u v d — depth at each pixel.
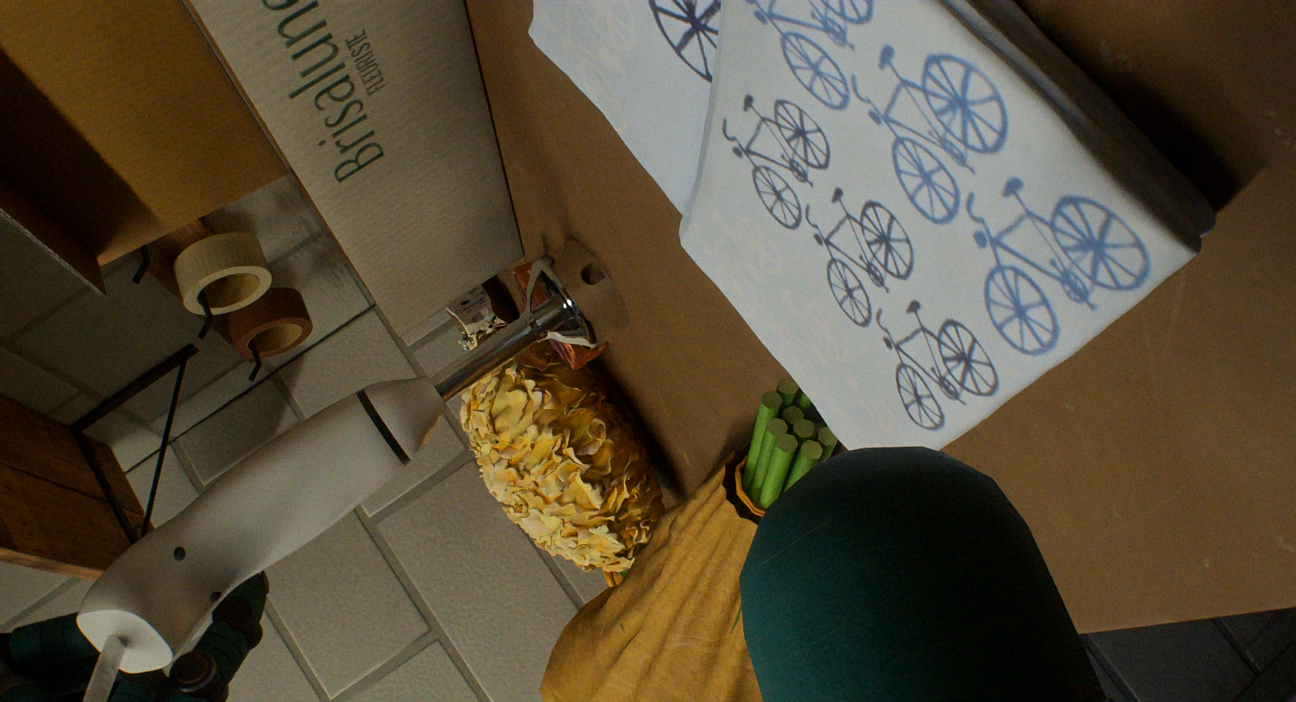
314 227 1.364
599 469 0.663
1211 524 0.192
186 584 0.475
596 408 0.671
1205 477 0.186
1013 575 0.087
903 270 0.213
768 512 0.101
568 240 0.552
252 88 0.406
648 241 0.429
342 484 0.503
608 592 0.626
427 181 0.556
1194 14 0.128
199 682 0.676
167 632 0.450
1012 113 0.147
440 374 0.535
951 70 0.151
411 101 0.485
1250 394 0.161
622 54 0.293
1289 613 1.551
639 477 0.680
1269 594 0.187
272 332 1.404
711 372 0.468
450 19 0.453
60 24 0.510
